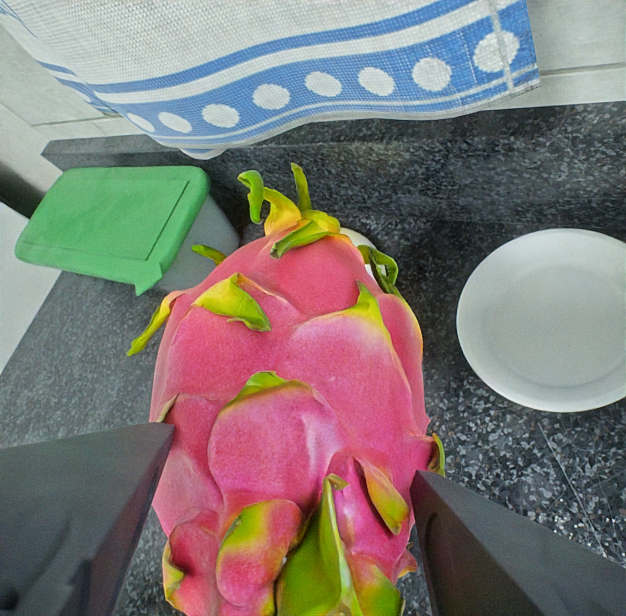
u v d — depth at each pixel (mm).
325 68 166
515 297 293
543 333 276
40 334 504
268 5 149
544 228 311
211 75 171
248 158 368
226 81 173
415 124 289
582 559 77
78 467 72
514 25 134
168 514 107
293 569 88
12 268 633
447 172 299
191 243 463
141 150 422
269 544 88
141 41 162
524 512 245
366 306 120
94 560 52
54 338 490
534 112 255
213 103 181
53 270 673
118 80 180
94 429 407
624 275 266
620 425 244
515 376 268
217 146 202
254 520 87
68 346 474
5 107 499
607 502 233
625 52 214
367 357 114
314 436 98
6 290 630
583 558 77
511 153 265
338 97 178
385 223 370
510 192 294
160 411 111
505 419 269
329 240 149
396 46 148
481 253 323
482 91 152
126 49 165
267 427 99
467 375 290
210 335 117
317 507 95
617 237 288
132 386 410
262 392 98
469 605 74
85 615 54
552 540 82
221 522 91
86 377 441
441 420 284
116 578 75
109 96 193
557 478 246
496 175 285
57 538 55
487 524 83
